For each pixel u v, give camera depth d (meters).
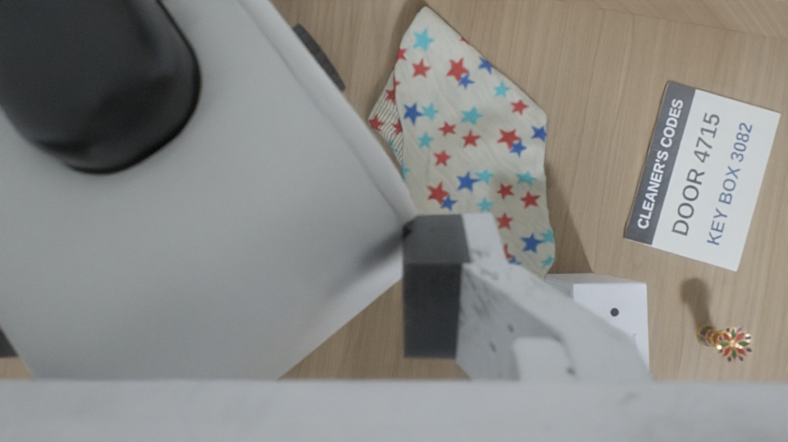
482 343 0.084
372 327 0.386
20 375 0.387
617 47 0.390
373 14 0.392
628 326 0.306
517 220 0.384
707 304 0.384
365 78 0.391
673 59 0.389
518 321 0.075
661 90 0.389
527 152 0.365
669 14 0.381
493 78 0.379
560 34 0.390
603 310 0.306
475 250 0.087
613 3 0.379
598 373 0.063
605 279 0.330
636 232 0.384
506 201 0.385
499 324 0.079
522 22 0.391
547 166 0.388
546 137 0.388
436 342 0.091
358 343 0.386
